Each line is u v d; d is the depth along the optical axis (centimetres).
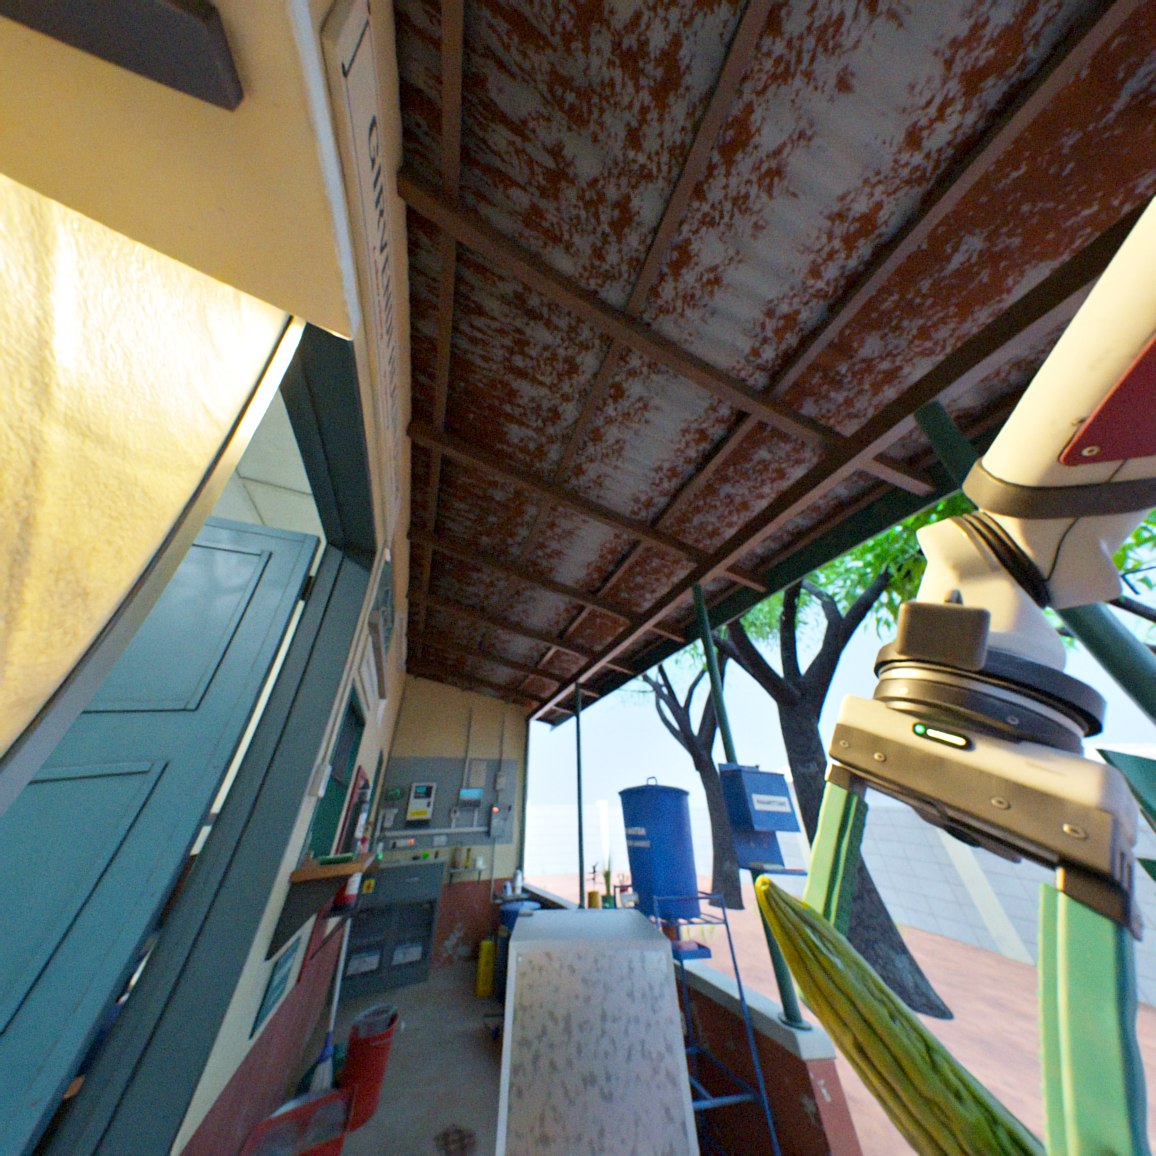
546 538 271.5
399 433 167.2
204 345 48.9
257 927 111.6
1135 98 118.1
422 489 251.9
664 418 185.9
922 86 114.6
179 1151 106.7
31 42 19.6
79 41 16.6
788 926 19.0
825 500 209.5
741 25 106.6
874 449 159.5
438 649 468.8
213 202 22.1
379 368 118.4
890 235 132.8
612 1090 104.9
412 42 120.8
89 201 22.9
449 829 492.3
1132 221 118.5
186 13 17.1
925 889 775.6
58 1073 95.3
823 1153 146.3
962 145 121.4
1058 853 18.2
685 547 240.8
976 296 144.0
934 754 21.3
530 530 266.4
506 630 364.4
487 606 361.7
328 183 21.2
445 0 111.1
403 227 142.9
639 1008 110.7
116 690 119.7
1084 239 135.0
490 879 490.9
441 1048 293.9
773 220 132.0
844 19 108.7
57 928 101.0
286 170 20.9
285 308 25.5
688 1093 105.7
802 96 115.6
